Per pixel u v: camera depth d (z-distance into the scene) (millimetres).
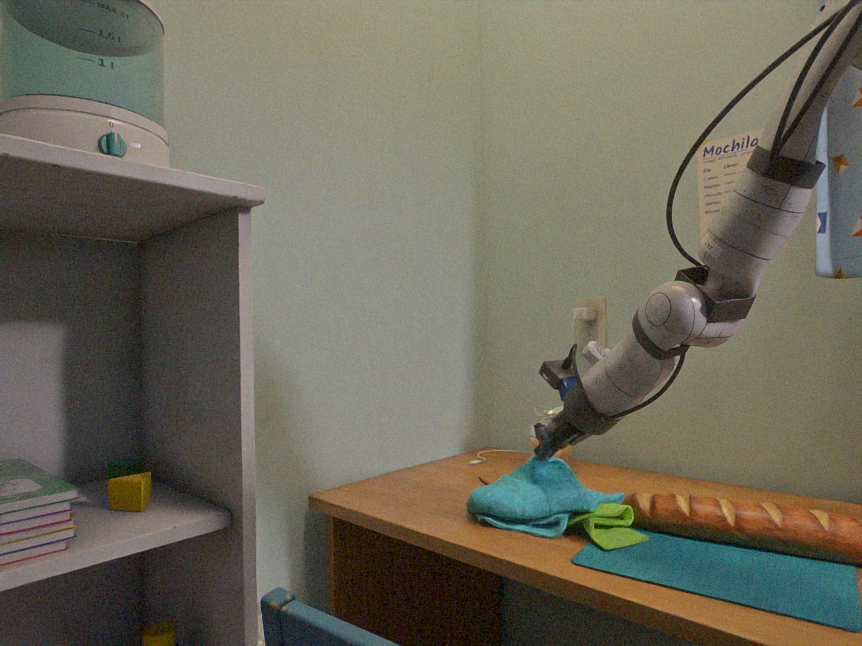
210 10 879
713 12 1024
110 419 738
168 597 696
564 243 1240
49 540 475
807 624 510
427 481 1040
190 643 651
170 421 691
